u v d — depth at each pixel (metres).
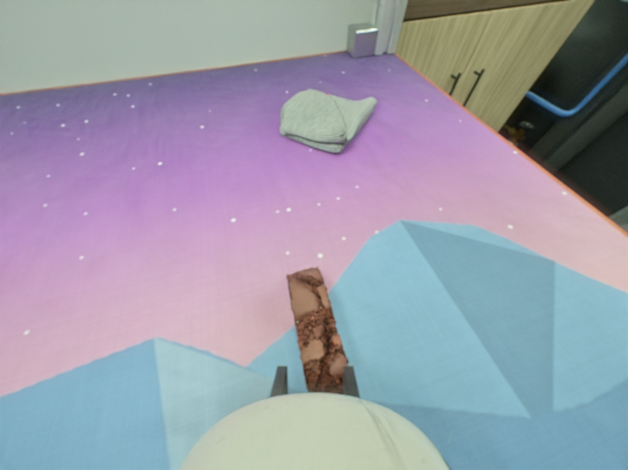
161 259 0.177
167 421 0.123
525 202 0.207
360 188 0.218
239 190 0.218
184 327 0.150
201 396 0.129
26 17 0.279
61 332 0.149
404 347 0.142
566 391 0.129
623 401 0.127
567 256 0.176
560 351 0.140
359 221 0.196
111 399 0.129
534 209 0.202
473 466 0.113
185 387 0.131
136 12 0.300
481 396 0.128
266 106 0.303
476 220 0.196
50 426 0.123
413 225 0.194
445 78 0.696
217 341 0.145
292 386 0.131
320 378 0.111
